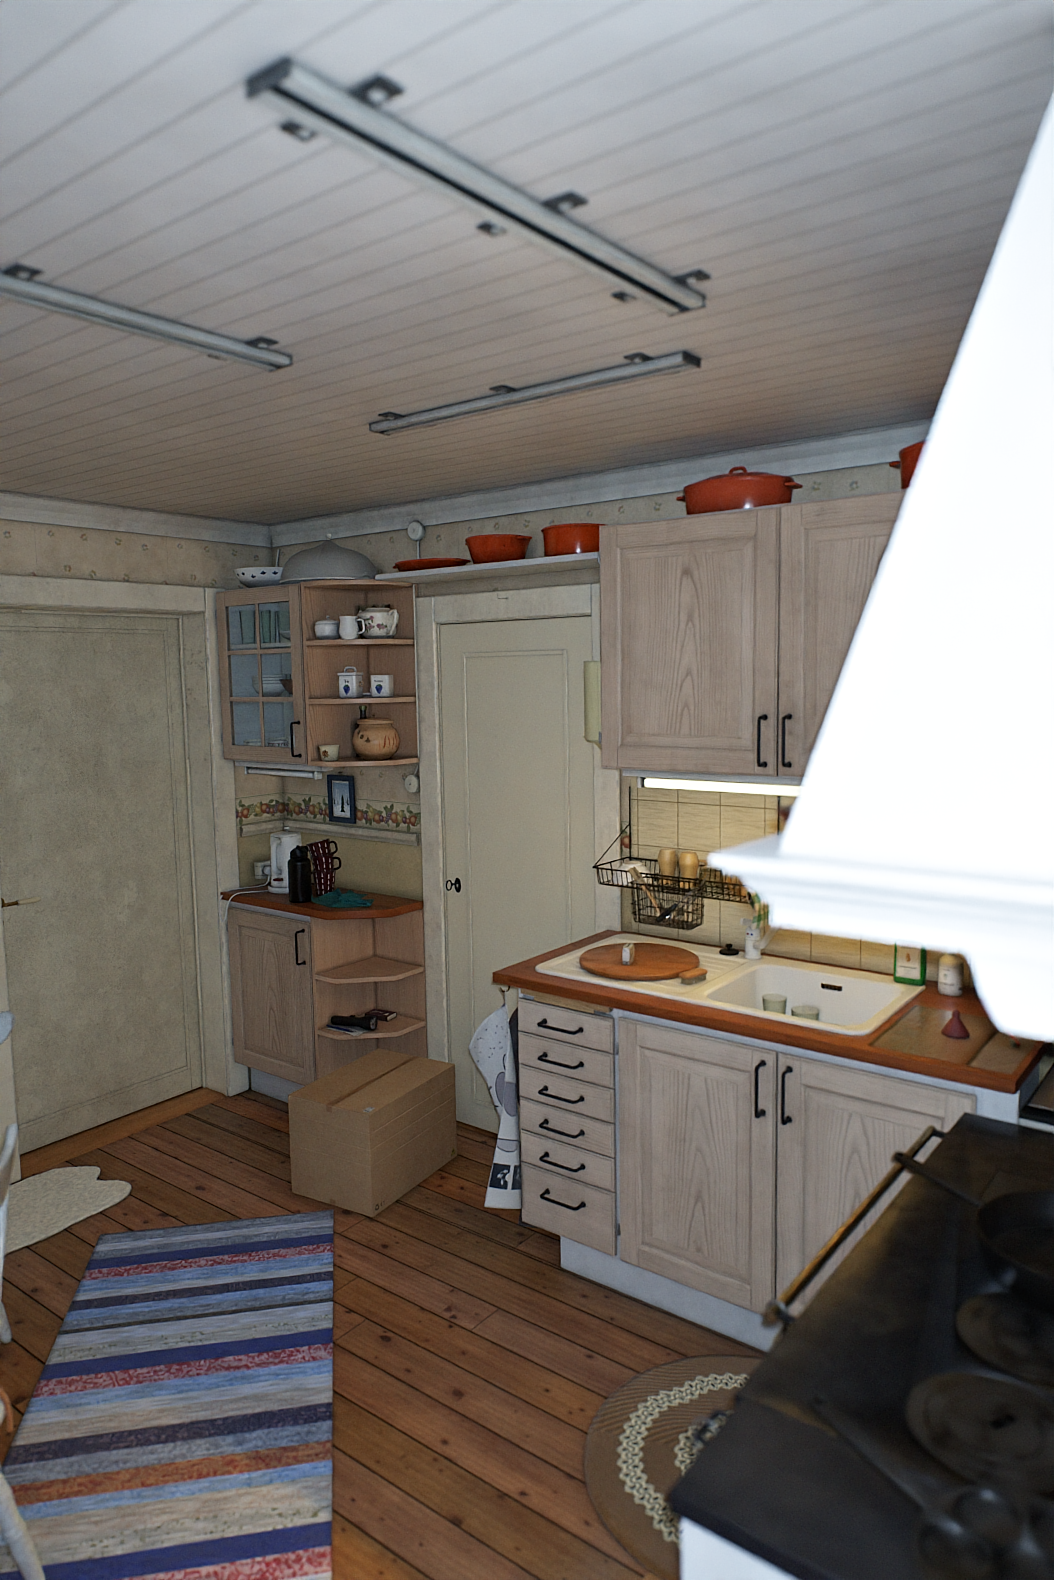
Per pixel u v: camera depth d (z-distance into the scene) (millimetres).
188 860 4427
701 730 2929
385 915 3969
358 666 4146
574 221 1499
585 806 3615
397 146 1243
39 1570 2030
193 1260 3191
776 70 1131
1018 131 1270
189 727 4367
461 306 1838
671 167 1345
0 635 3761
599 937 3470
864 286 1777
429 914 4094
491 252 1605
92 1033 4121
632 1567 2076
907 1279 1655
